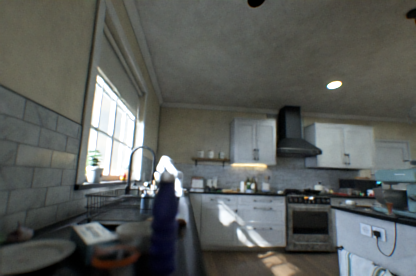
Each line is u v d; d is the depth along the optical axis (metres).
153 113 2.933
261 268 2.291
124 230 0.561
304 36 1.804
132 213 0.902
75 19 0.863
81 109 0.944
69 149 0.851
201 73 2.530
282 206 2.890
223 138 3.593
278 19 1.624
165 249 0.408
